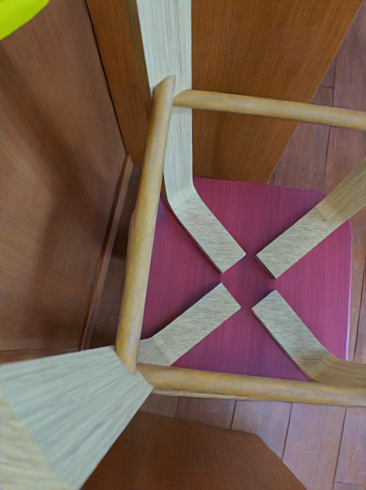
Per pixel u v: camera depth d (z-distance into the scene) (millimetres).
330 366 479
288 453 925
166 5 241
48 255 624
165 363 450
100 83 693
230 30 540
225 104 335
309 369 494
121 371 240
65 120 576
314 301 537
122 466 517
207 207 565
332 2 454
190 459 619
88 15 562
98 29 587
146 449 625
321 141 1100
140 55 276
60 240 666
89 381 174
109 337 984
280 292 540
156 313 533
